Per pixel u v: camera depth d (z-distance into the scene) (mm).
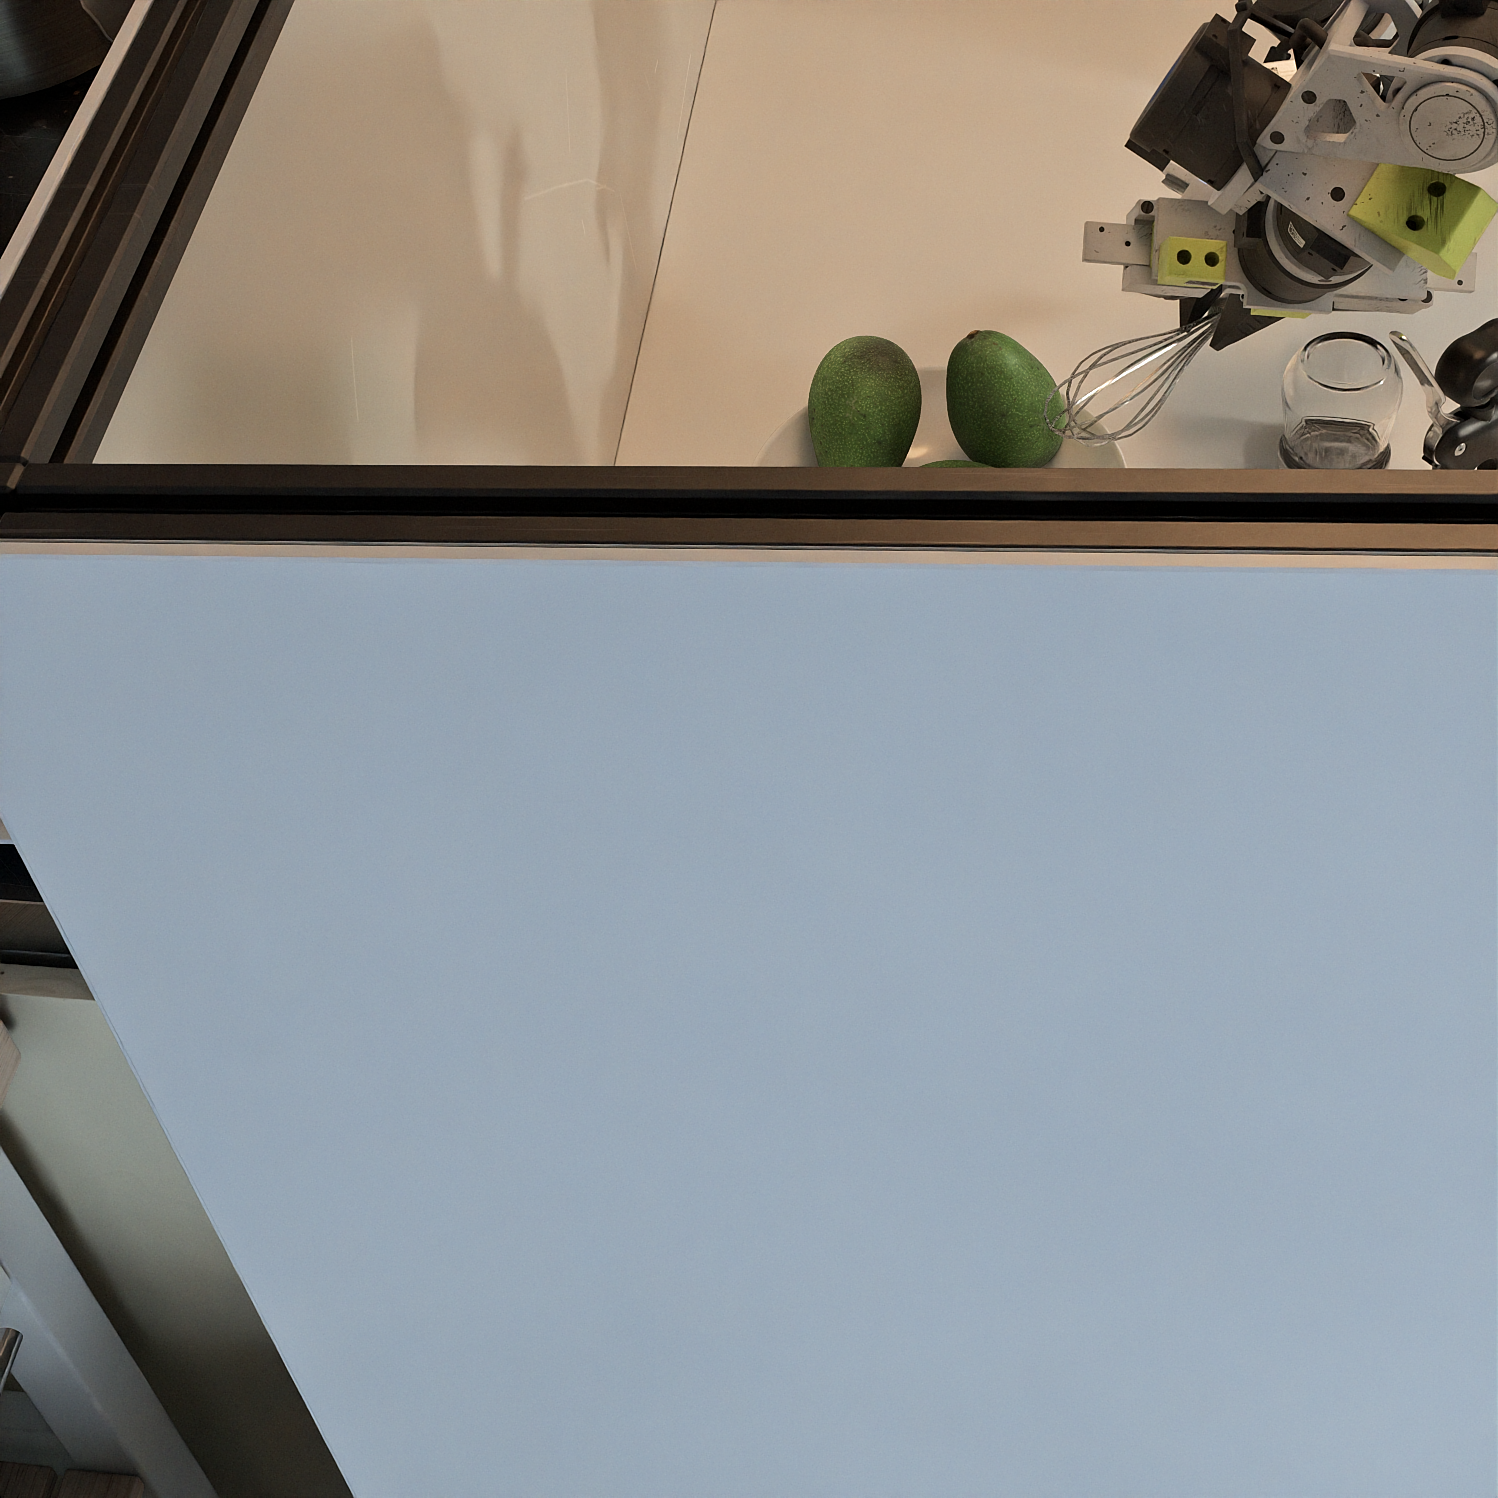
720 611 562
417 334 1053
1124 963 651
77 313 640
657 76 1618
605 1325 852
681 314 1594
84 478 593
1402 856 603
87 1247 1311
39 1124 1211
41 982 1120
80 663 603
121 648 597
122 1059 1147
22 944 1129
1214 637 550
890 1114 723
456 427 1121
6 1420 1351
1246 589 537
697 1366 869
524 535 563
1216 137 1053
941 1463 909
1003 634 557
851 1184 757
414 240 1045
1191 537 541
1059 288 1574
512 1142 761
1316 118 1045
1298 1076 683
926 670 570
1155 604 544
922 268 1603
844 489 563
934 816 612
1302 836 601
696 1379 877
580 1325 854
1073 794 599
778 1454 919
